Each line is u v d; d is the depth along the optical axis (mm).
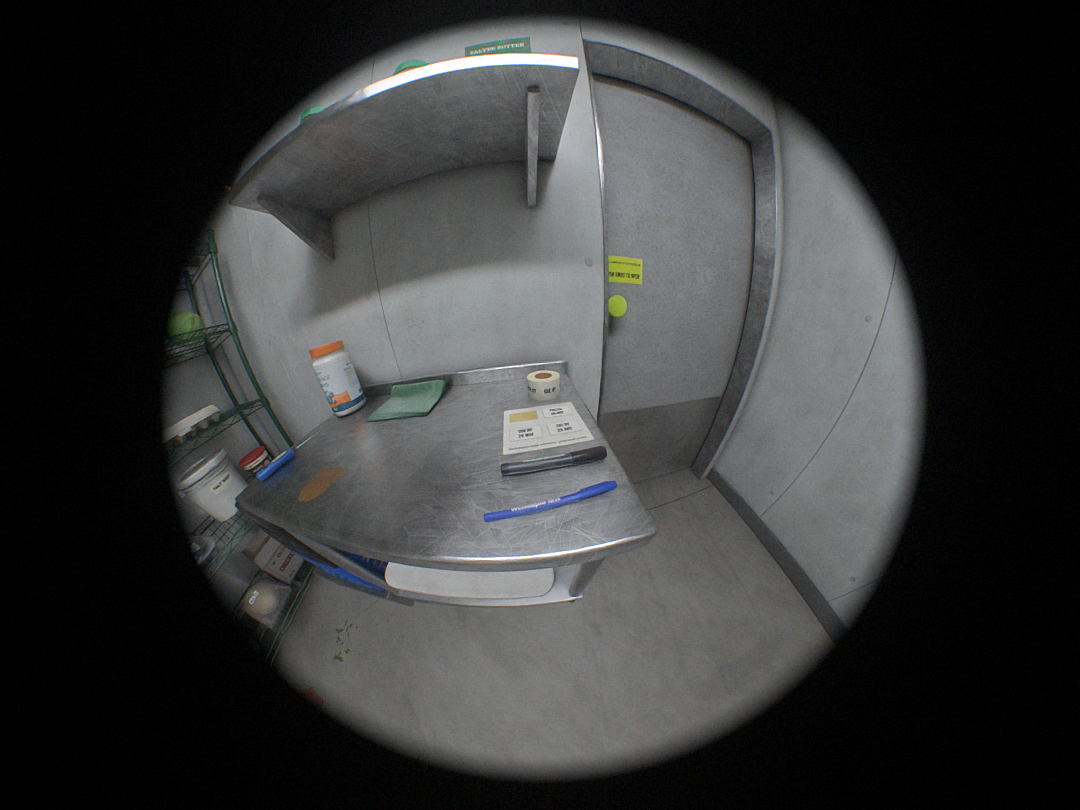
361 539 126
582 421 316
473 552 135
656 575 596
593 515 166
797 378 450
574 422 313
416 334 456
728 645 239
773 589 324
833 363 288
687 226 450
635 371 712
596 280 445
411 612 461
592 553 136
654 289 565
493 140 201
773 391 576
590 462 232
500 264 405
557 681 284
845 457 238
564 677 296
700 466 1016
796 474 438
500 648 392
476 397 429
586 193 330
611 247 493
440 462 242
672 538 736
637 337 646
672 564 620
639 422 838
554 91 101
